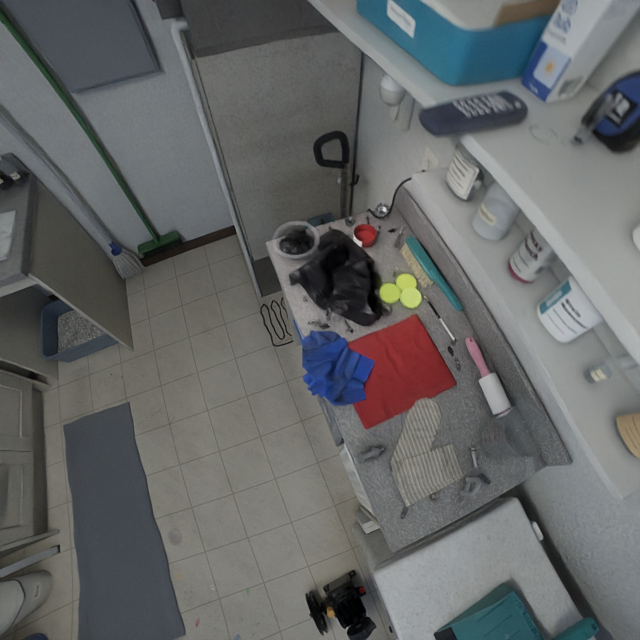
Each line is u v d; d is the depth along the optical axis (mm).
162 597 1326
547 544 891
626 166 337
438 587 692
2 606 1283
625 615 699
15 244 1085
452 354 886
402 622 662
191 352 1855
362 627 1066
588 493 678
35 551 1403
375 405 834
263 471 1592
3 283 1035
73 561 1386
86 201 1518
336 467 1600
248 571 1388
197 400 1741
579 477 693
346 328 927
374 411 828
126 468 1574
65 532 1438
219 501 1526
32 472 1416
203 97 875
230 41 763
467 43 350
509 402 833
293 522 1489
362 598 1337
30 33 933
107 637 1265
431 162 859
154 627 1278
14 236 1102
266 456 1623
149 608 1307
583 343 539
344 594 1167
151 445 1635
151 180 1592
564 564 840
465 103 346
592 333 547
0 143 1158
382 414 825
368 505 1130
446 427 811
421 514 725
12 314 1562
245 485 1562
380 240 1054
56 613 1306
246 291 2018
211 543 1440
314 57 878
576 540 763
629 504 584
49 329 1796
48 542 1419
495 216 576
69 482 1528
